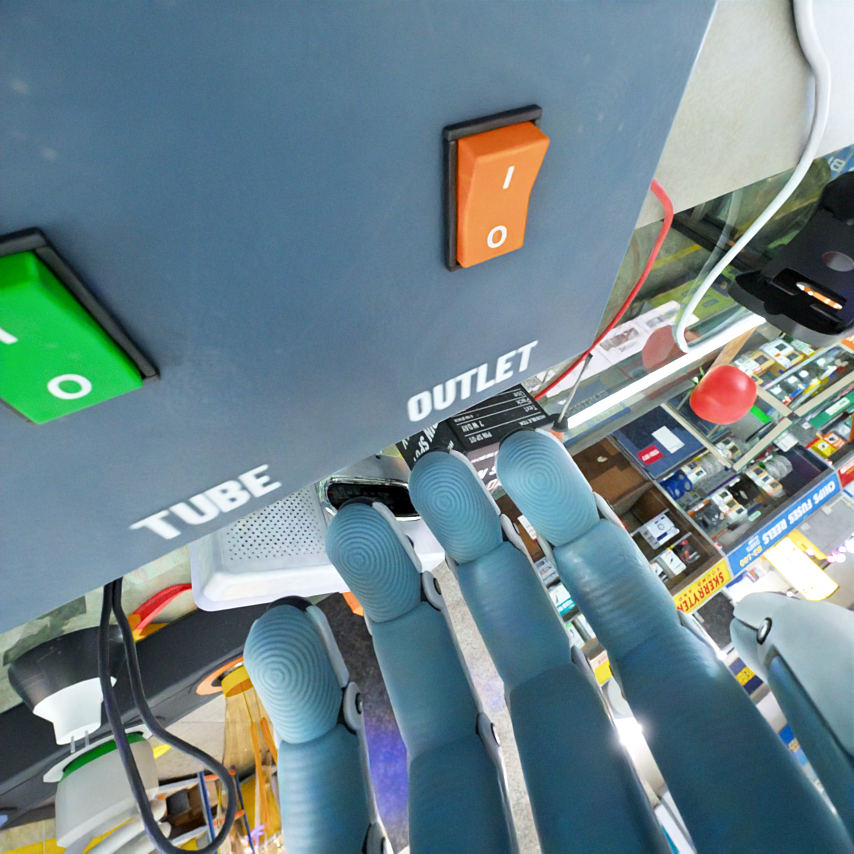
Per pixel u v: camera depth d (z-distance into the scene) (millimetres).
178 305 58
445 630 81
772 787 52
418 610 80
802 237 338
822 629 54
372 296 74
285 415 84
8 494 65
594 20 60
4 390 51
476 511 83
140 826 231
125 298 54
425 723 74
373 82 52
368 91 52
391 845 2134
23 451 62
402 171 61
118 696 247
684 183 193
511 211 72
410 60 52
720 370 453
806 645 53
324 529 176
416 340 88
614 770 64
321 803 64
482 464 201
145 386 64
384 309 78
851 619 56
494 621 82
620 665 74
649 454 3422
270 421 83
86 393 56
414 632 78
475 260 76
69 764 248
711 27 141
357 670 2571
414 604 81
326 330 75
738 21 145
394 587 78
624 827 58
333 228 62
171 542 93
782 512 3159
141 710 119
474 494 82
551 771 66
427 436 209
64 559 81
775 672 57
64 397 55
